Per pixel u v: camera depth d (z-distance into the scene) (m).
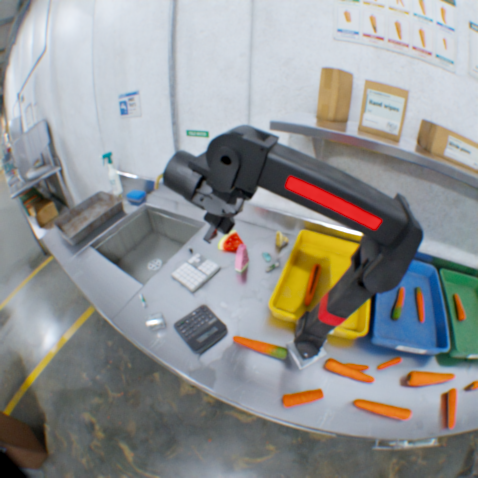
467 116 0.393
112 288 0.630
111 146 1.165
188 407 0.911
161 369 1.096
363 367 0.436
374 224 0.229
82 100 1.064
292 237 0.911
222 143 0.228
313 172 0.221
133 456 0.537
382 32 0.393
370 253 0.265
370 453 0.595
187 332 0.531
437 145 0.357
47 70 1.077
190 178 0.272
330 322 0.353
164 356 0.469
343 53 0.490
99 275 0.667
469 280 0.601
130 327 0.523
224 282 0.703
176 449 0.659
